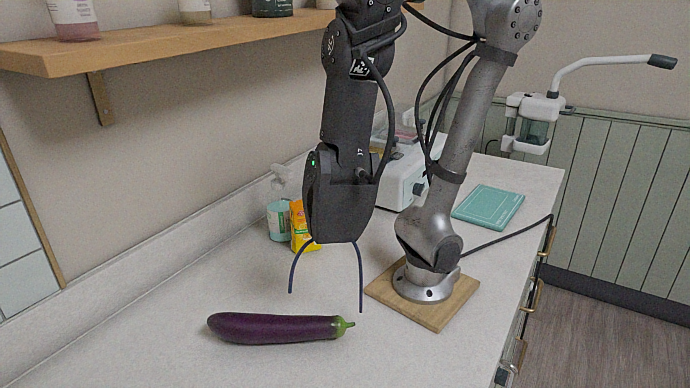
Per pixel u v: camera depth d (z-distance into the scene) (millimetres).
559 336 1753
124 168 677
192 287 765
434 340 647
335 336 630
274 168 830
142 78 667
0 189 530
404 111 1287
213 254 855
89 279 653
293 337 625
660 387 1533
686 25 1402
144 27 631
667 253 1705
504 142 1541
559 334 1763
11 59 452
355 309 709
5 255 553
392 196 965
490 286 756
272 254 852
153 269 753
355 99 487
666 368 1605
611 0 1480
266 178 966
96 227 660
